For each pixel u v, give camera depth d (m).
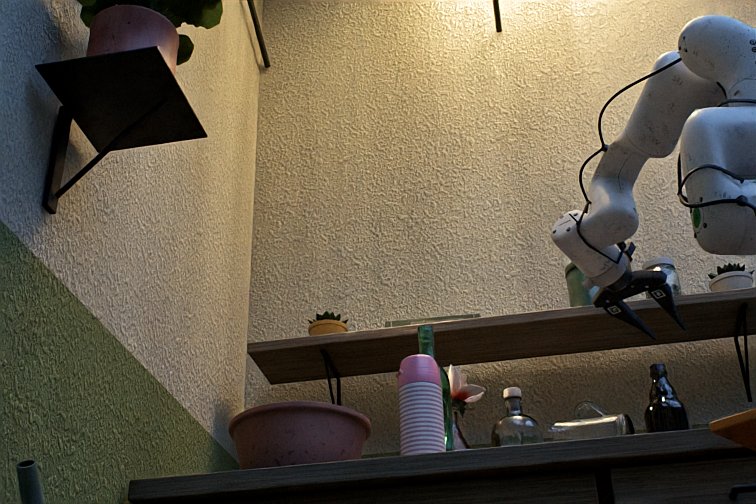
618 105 2.314
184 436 1.741
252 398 2.109
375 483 1.412
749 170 1.258
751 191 1.204
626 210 1.615
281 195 2.368
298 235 2.299
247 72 2.463
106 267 1.506
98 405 1.422
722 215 1.195
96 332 1.445
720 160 1.221
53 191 1.337
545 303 2.091
